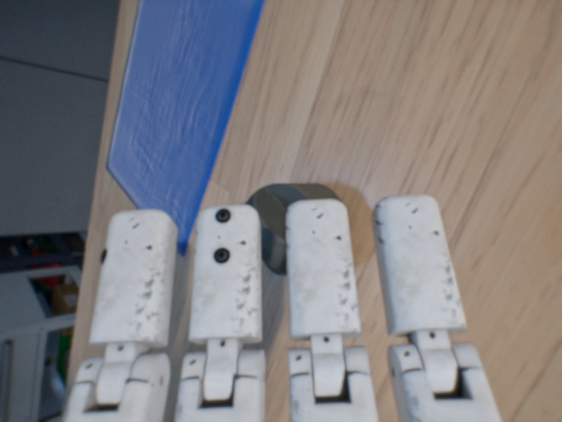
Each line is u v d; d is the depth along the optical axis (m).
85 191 1.828
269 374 0.199
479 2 0.124
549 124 0.112
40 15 1.433
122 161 0.313
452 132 0.131
